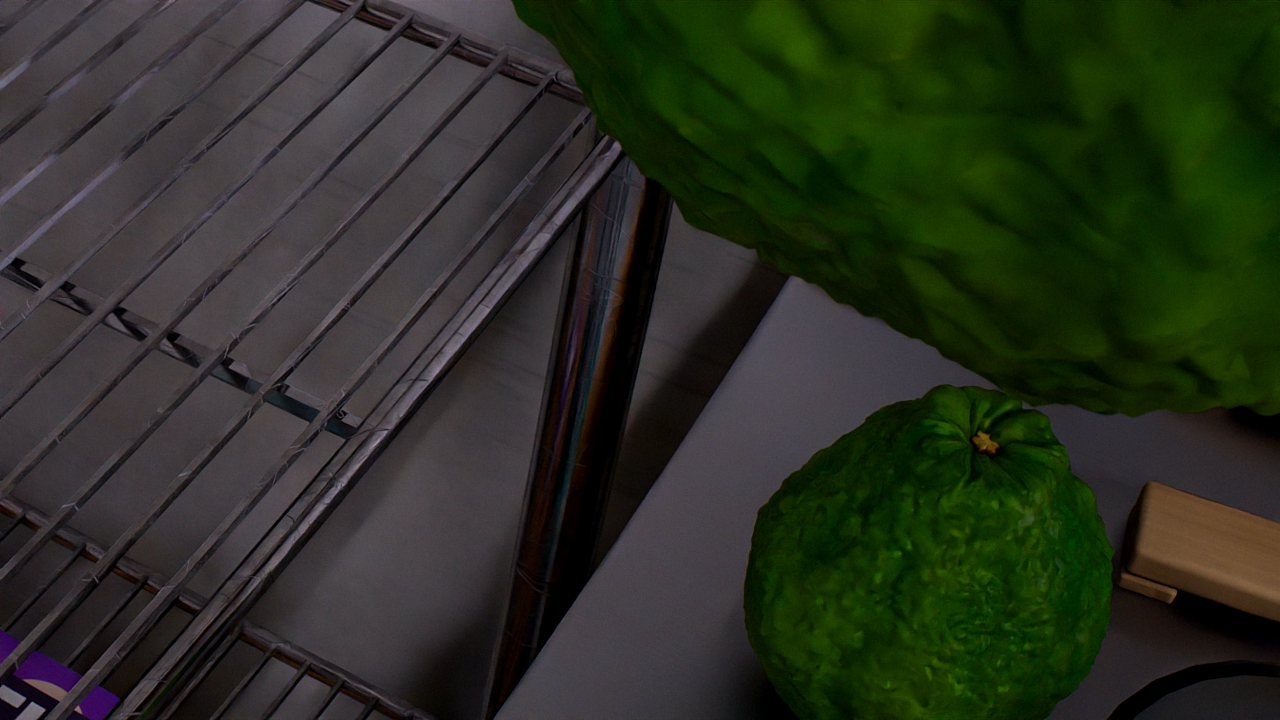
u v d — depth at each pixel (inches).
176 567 36.47
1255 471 15.80
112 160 19.01
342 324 30.35
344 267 29.65
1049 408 16.43
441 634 33.06
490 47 20.43
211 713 38.55
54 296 17.91
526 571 23.89
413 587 32.81
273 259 30.46
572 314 21.25
